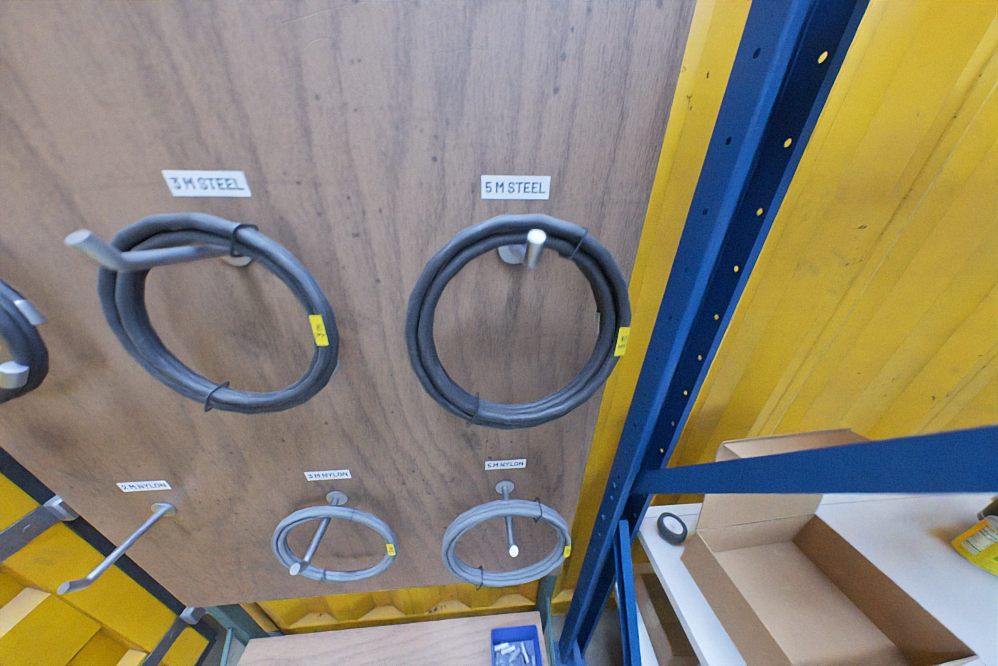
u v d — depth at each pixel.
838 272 0.561
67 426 0.470
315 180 0.335
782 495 0.575
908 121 0.454
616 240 0.395
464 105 0.313
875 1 0.376
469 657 0.898
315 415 0.499
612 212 0.378
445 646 0.920
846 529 0.682
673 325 0.425
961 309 0.667
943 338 0.705
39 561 0.644
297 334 0.425
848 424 0.779
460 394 0.393
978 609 0.548
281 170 0.328
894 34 0.419
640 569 0.859
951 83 0.425
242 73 0.287
